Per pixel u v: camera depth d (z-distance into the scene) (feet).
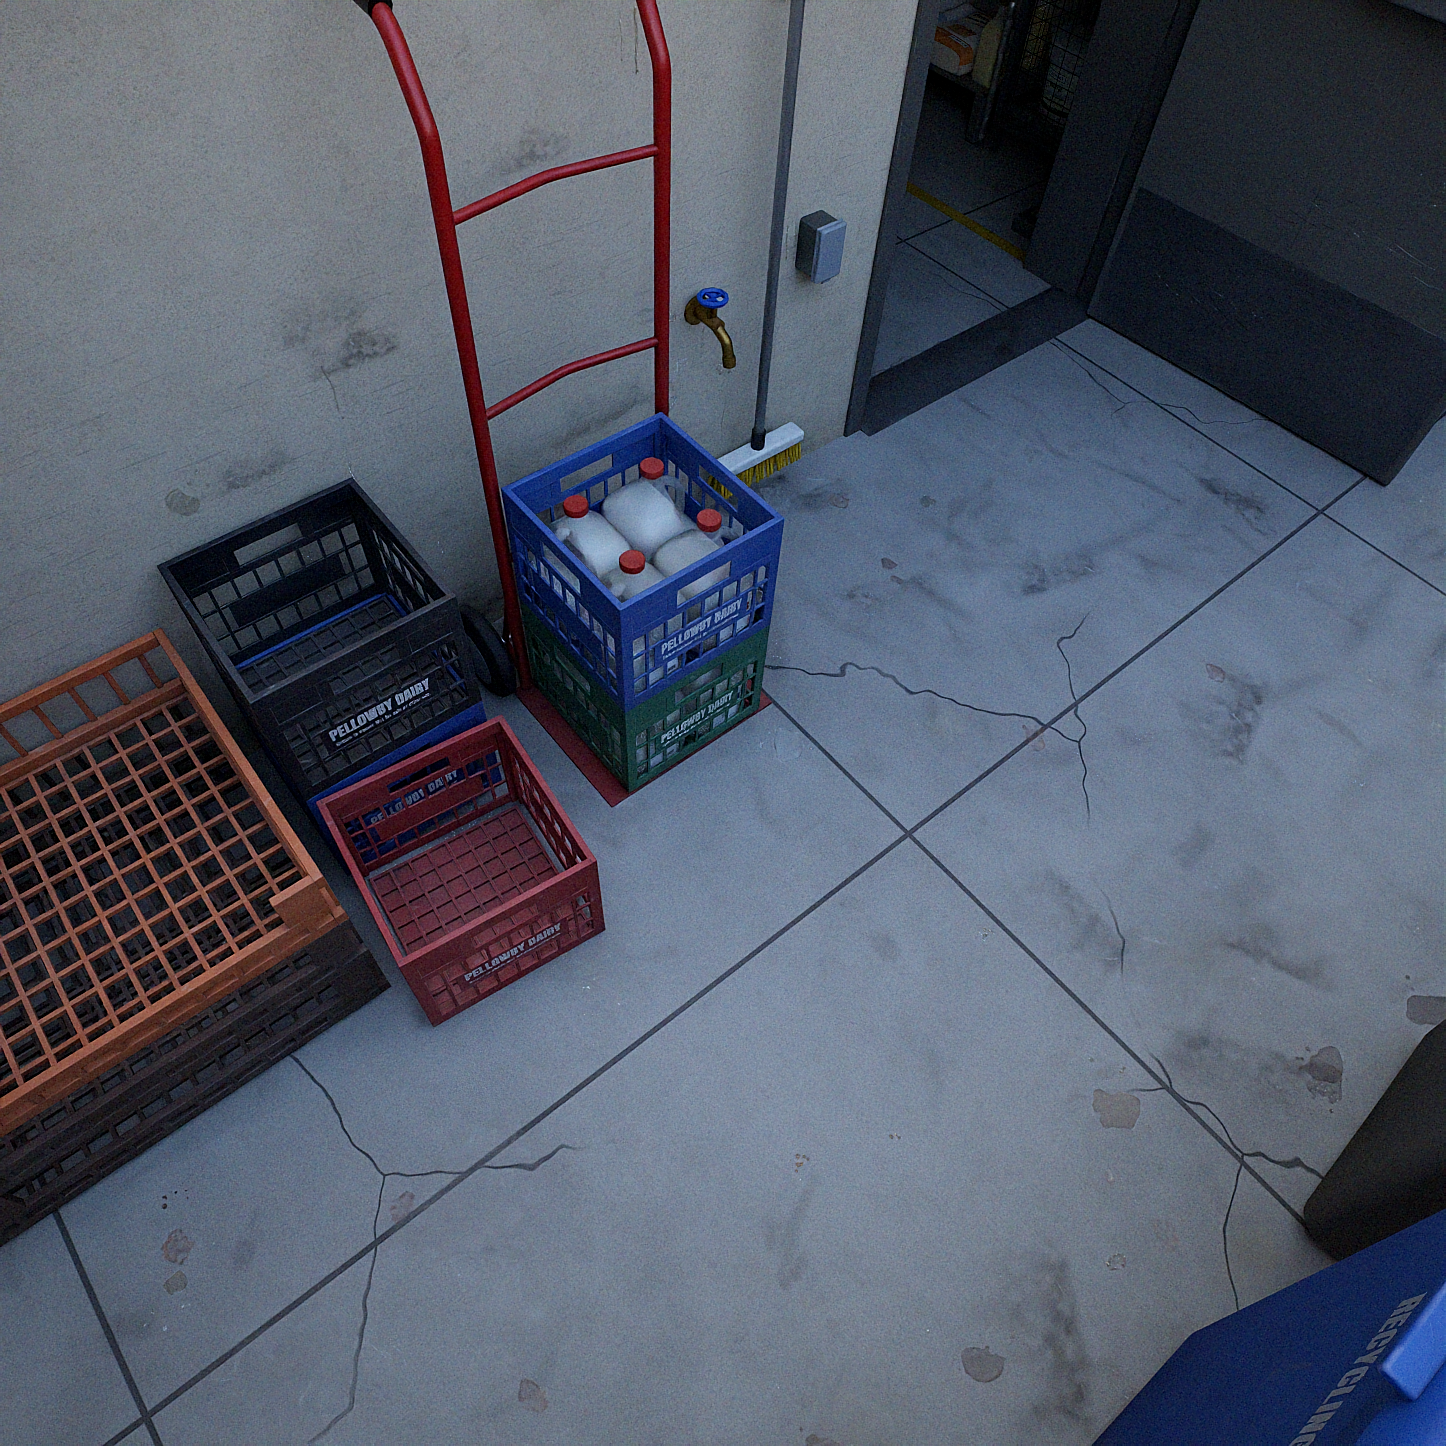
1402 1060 5.769
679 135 5.518
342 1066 5.467
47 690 5.066
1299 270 8.137
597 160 4.563
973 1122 5.468
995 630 7.465
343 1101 5.364
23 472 4.442
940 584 7.698
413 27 4.265
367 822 5.823
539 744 6.704
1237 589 7.833
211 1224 4.993
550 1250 5.013
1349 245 7.767
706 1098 5.472
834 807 6.544
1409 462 8.833
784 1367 4.778
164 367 4.547
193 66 3.840
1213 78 7.812
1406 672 7.443
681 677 5.879
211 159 4.102
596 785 6.524
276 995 4.972
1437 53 6.702
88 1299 4.775
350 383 5.231
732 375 7.167
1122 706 7.126
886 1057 5.646
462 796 6.064
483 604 7.073
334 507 5.531
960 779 6.713
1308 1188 5.347
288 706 4.794
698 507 6.093
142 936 5.818
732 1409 4.671
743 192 6.092
